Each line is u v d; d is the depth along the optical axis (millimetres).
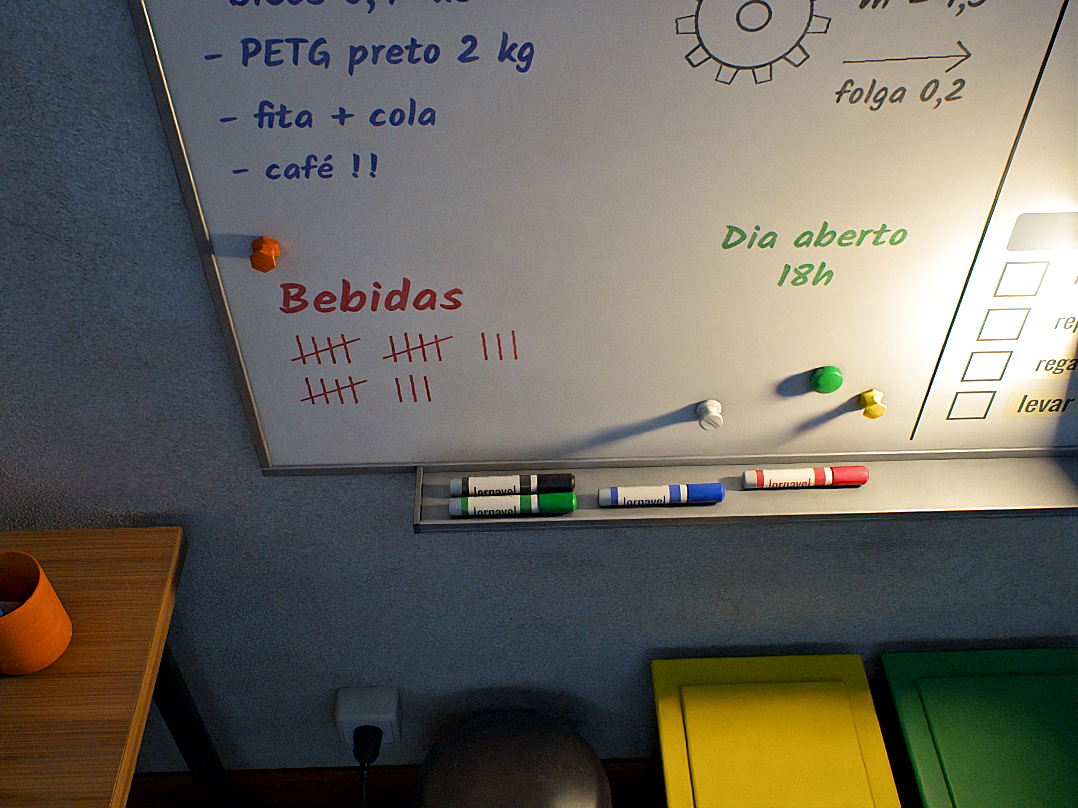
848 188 907
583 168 886
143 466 1155
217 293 962
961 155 888
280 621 1372
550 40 805
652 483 1131
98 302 994
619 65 821
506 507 1091
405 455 1129
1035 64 831
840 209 922
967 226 939
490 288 973
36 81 836
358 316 991
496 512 1093
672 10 791
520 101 840
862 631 1430
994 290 992
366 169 880
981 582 1357
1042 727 1340
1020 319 1018
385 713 1463
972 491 1122
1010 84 843
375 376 1046
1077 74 838
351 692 1484
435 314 992
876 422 1114
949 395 1089
